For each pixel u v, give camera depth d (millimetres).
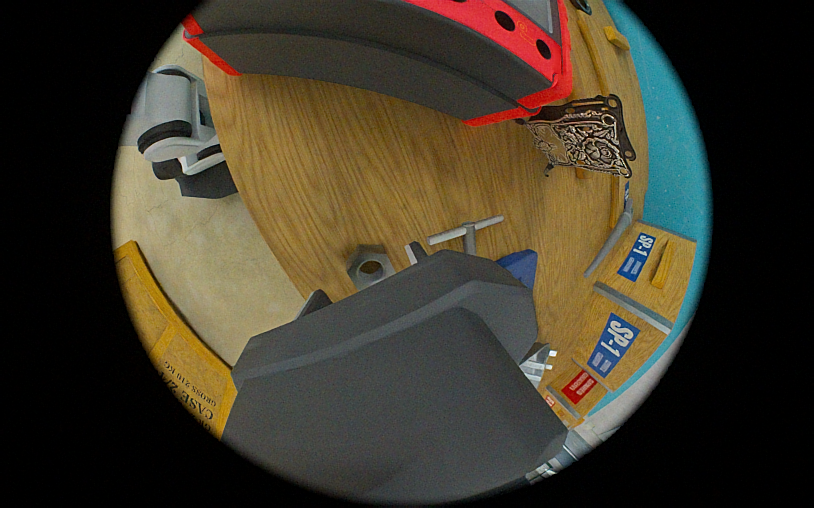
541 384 433
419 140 147
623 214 245
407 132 143
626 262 304
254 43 57
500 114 112
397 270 166
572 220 230
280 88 108
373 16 52
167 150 200
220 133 101
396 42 67
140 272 471
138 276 447
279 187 125
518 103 94
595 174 231
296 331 56
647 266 256
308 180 130
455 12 50
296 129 120
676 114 185
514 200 187
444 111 136
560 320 302
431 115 144
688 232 233
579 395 366
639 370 389
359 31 60
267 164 119
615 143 89
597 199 246
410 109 139
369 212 149
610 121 96
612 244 201
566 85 68
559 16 62
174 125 191
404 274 64
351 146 134
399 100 135
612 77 183
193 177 548
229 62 71
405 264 167
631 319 223
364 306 56
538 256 220
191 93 250
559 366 432
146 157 166
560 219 219
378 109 133
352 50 71
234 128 104
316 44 66
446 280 52
